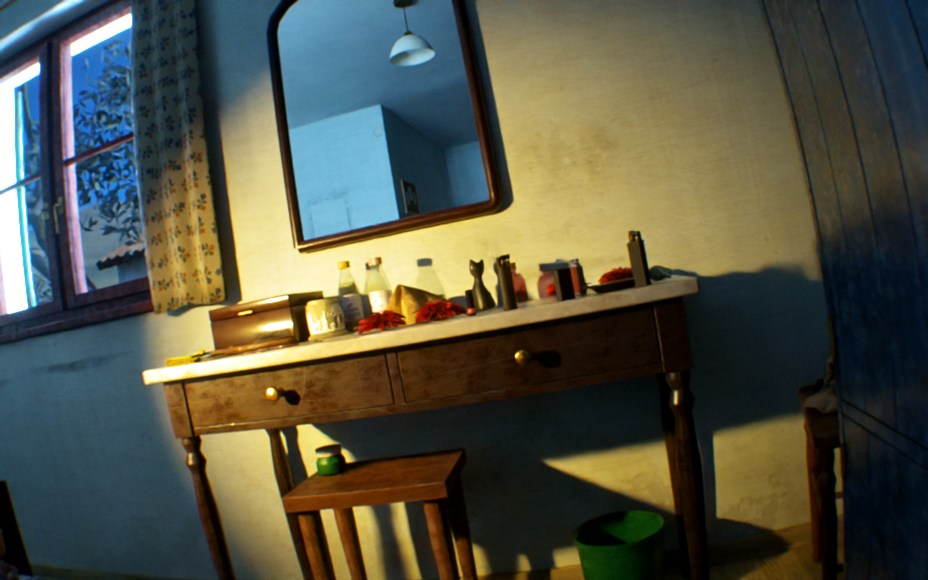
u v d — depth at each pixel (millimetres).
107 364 1949
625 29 1604
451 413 1718
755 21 1532
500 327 1189
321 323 1531
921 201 509
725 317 1572
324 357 1263
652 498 1615
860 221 678
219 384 1349
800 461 1532
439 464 1449
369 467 1526
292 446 1813
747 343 1562
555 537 1668
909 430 597
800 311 1532
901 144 528
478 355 1234
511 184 1674
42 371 2021
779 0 775
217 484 1870
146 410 1919
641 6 1593
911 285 562
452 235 1708
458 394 1243
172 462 1903
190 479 1891
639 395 1619
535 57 1654
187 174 1800
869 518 737
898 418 628
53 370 2007
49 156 2143
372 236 1722
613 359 1184
